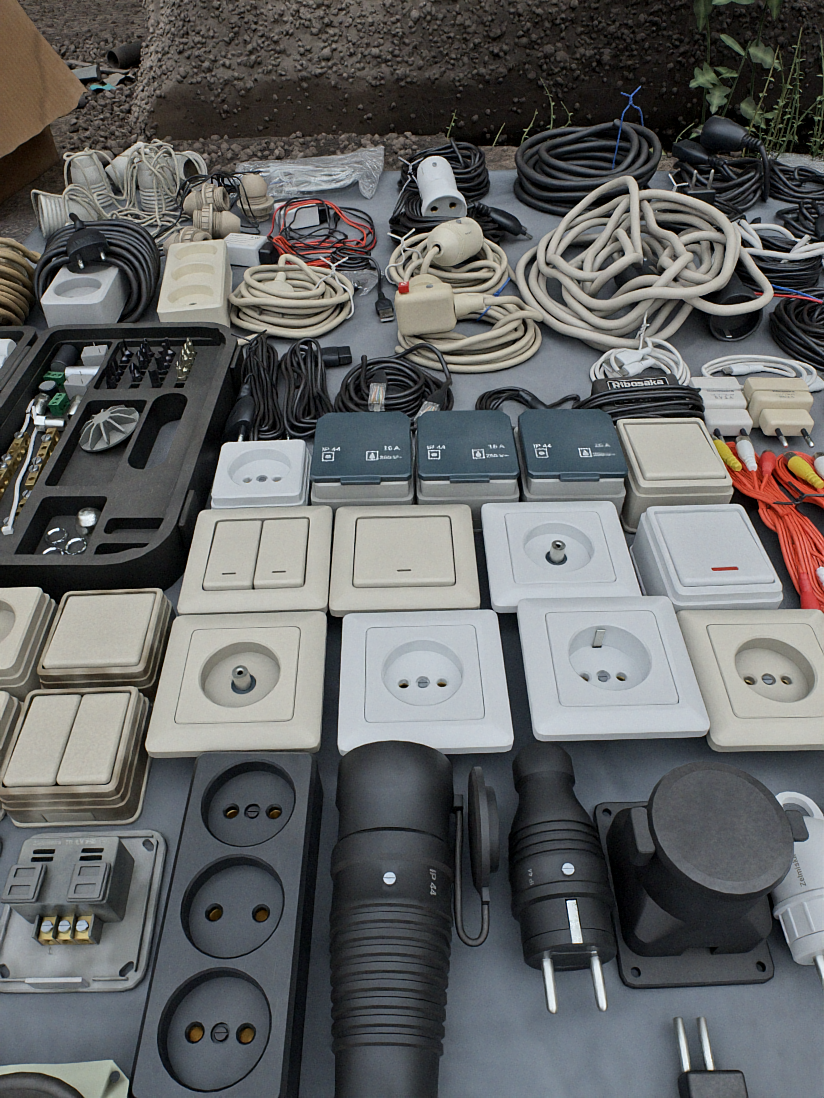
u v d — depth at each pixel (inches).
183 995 10.76
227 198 32.29
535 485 17.91
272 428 21.75
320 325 25.65
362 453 18.26
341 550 16.83
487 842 11.50
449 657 15.08
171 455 19.66
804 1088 10.62
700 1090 10.17
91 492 18.68
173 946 10.96
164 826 13.64
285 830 12.22
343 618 17.04
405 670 14.94
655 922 11.36
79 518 18.28
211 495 19.98
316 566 16.48
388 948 10.47
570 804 12.44
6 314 24.18
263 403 21.76
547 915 11.19
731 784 11.26
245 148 40.12
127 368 23.08
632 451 18.75
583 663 15.01
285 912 11.31
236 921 11.59
